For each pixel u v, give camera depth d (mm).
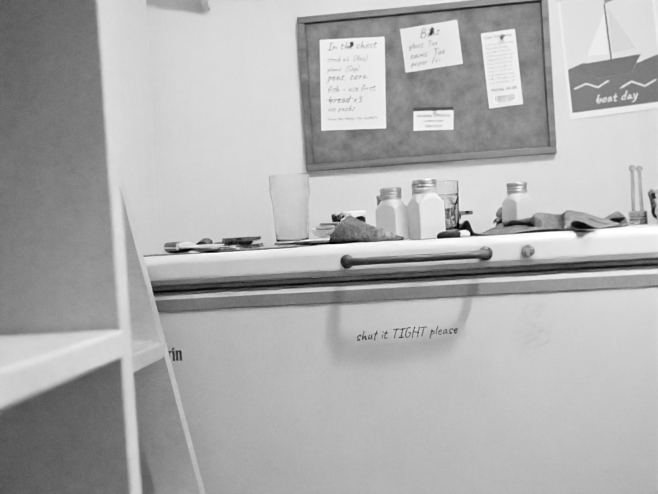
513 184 1467
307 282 1152
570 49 1721
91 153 608
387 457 1126
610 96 1713
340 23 1774
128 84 1689
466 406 1111
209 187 1829
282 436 1144
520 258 1093
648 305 1077
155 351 1064
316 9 1788
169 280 1153
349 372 1130
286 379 1141
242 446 1152
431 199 1208
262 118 1810
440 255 1062
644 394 1081
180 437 1109
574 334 1090
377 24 1764
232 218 1824
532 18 1723
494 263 1095
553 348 1094
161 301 1159
